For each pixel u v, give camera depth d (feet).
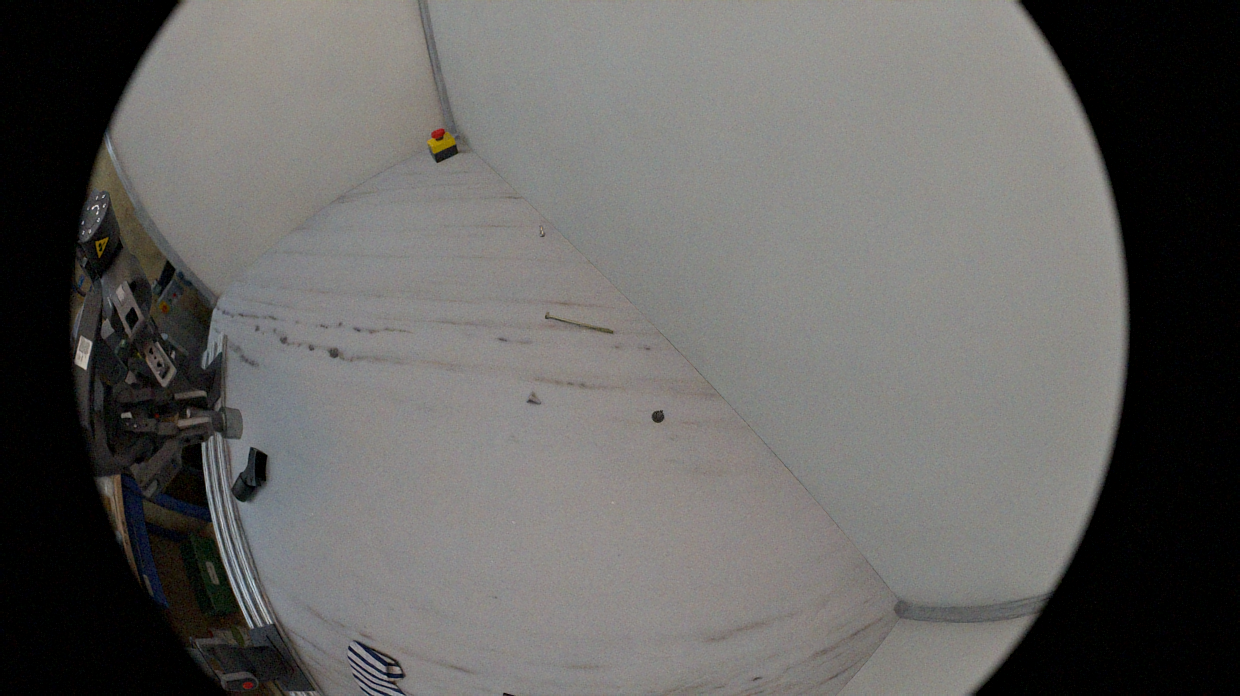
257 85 1.017
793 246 0.728
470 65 1.613
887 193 0.442
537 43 1.016
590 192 1.410
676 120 0.798
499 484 1.208
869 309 0.609
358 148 2.172
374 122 2.107
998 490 0.299
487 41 1.280
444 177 2.357
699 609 0.920
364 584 0.878
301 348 1.503
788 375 0.978
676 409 1.392
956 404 0.441
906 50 0.231
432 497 1.154
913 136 0.328
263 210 1.780
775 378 1.043
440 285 1.748
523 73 1.235
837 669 0.593
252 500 0.945
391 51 1.709
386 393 1.394
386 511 1.092
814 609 0.839
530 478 1.228
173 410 0.295
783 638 0.784
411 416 1.342
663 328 1.551
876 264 0.543
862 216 0.521
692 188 0.914
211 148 0.978
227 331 1.543
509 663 0.772
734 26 0.474
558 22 0.851
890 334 0.579
